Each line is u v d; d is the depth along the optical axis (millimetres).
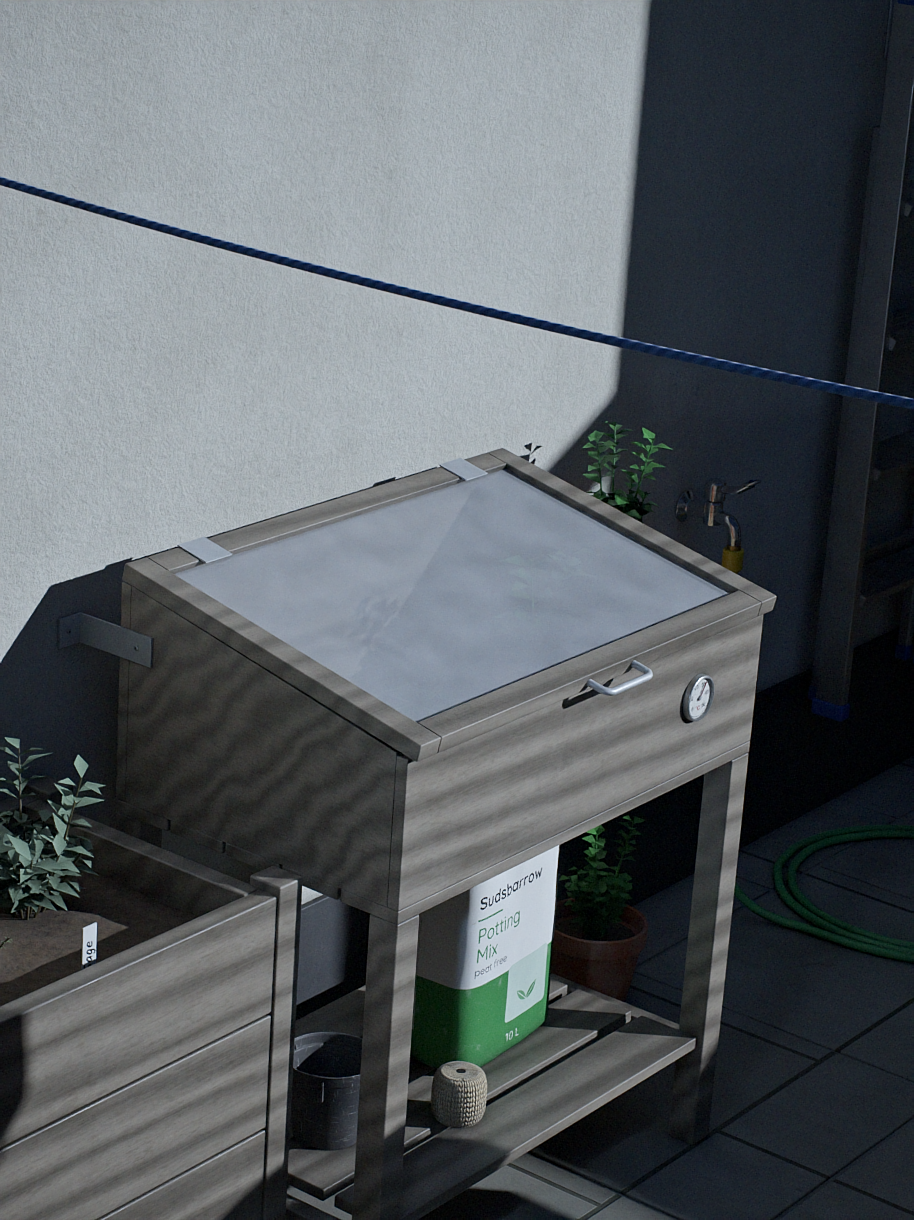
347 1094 3887
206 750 3710
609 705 3840
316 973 4409
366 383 4156
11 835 3531
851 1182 4283
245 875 4225
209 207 3796
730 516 4882
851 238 5162
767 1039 4689
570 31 4332
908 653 5667
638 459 4787
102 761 3908
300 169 3922
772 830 5472
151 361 3783
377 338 4150
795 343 5100
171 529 3900
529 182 4347
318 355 4054
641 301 4673
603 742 3852
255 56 3793
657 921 5075
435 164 4154
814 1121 4447
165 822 3787
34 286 3579
